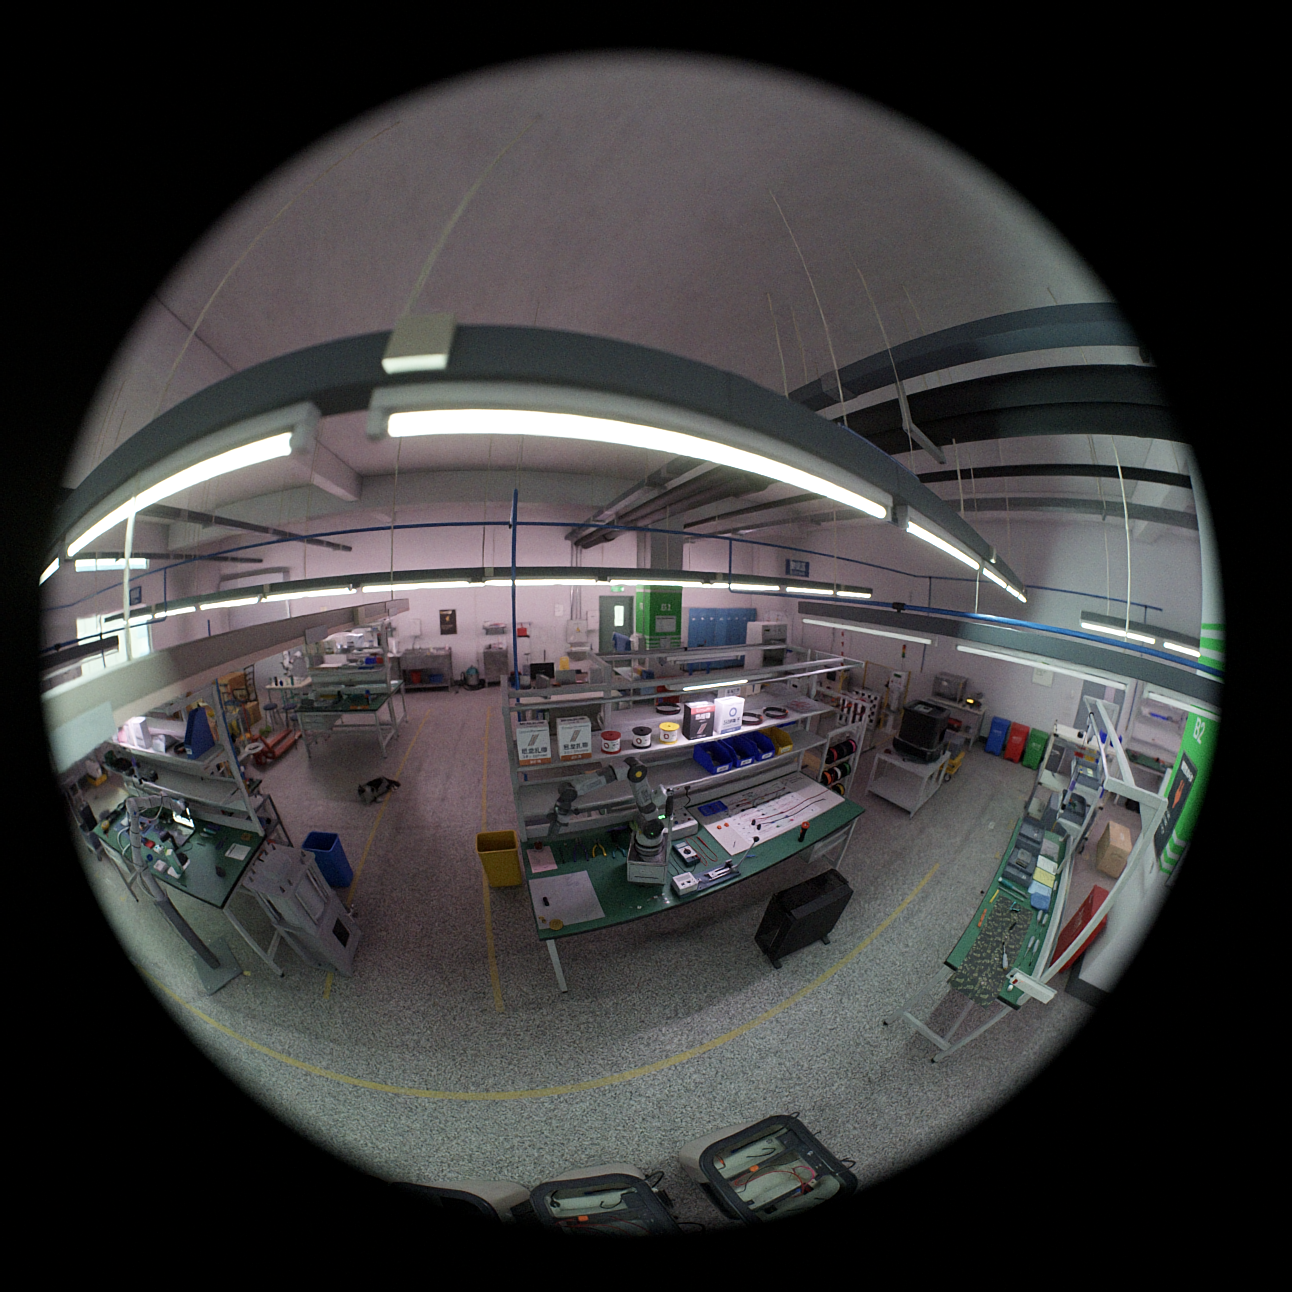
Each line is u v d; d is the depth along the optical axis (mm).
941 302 776
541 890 1491
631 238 1009
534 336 369
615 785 1915
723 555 9836
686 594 9582
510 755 1769
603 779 1419
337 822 2440
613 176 534
